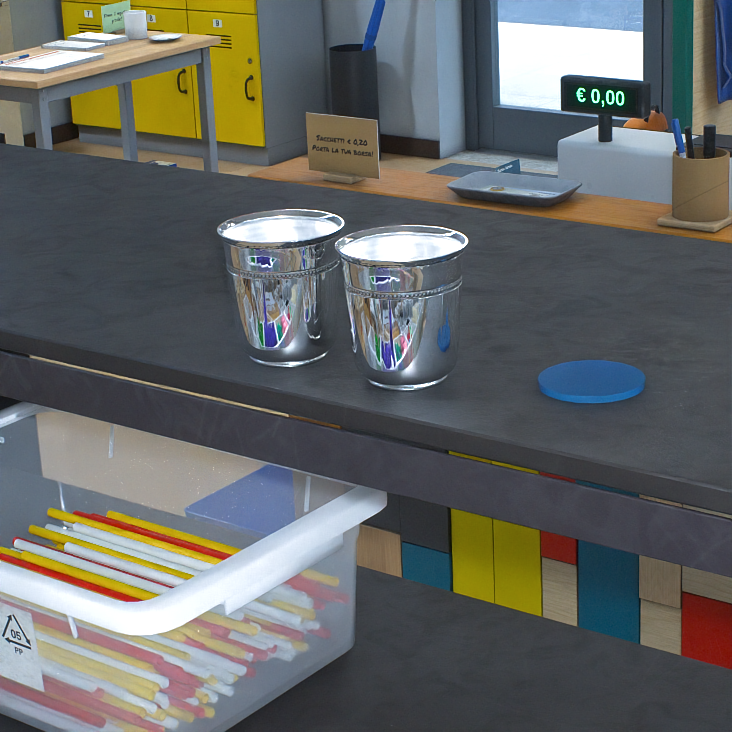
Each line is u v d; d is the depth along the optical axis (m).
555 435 0.978
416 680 1.416
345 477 1.046
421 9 7.802
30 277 1.302
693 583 3.008
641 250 1.296
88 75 6.151
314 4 8.045
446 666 1.435
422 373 1.040
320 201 1.465
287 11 7.908
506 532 3.213
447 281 1.028
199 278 1.280
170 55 6.453
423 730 1.346
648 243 1.311
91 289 1.267
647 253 1.288
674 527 0.923
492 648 1.459
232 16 7.819
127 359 1.130
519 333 1.138
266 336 1.084
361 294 1.030
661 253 1.287
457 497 1.001
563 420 0.998
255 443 1.081
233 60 7.887
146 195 1.510
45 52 6.495
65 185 1.555
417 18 7.828
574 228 1.357
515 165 3.646
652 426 0.984
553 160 7.846
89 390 1.154
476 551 3.269
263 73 7.849
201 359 1.119
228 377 1.087
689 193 2.761
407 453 1.013
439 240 1.071
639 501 0.931
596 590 3.136
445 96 7.925
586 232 1.345
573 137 3.162
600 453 0.952
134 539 1.552
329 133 3.150
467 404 1.027
